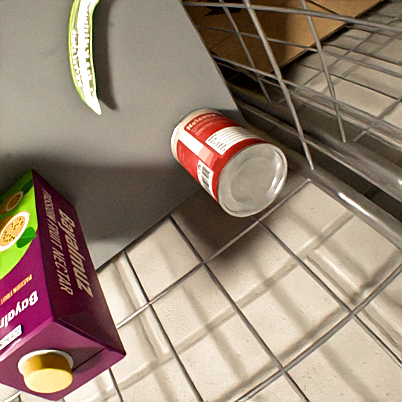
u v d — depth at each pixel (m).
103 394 0.356
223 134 0.323
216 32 0.622
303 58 0.612
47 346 0.185
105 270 0.492
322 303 0.316
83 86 0.304
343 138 0.367
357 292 0.304
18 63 0.273
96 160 0.359
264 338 0.321
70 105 0.316
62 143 0.332
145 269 0.457
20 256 0.232
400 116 0.411
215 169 0.308
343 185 0.336
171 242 0.467
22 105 0.295
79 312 0.207
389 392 0.229
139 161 0.382
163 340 0.373
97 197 0.382
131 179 0.389
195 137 0.345
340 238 0.351
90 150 0.350
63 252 0.256
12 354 0.177
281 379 0.286
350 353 0.270
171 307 0.398
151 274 0.446
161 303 0.409
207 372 0.324
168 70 0.340
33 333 0.177
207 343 0.346
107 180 0.377
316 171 0.364
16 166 0.322
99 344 0.203
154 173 0.398
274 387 0.284
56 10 0.263
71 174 0.354
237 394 0.295
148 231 0.502
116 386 0.316
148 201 0.415
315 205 0.394
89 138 0.343
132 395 0.341
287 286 0.347
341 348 0.278
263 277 0.368
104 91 0.324
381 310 0.280
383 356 0.253
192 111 0.377
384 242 0.321
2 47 0.258
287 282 0.350
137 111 0.350
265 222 0.414
